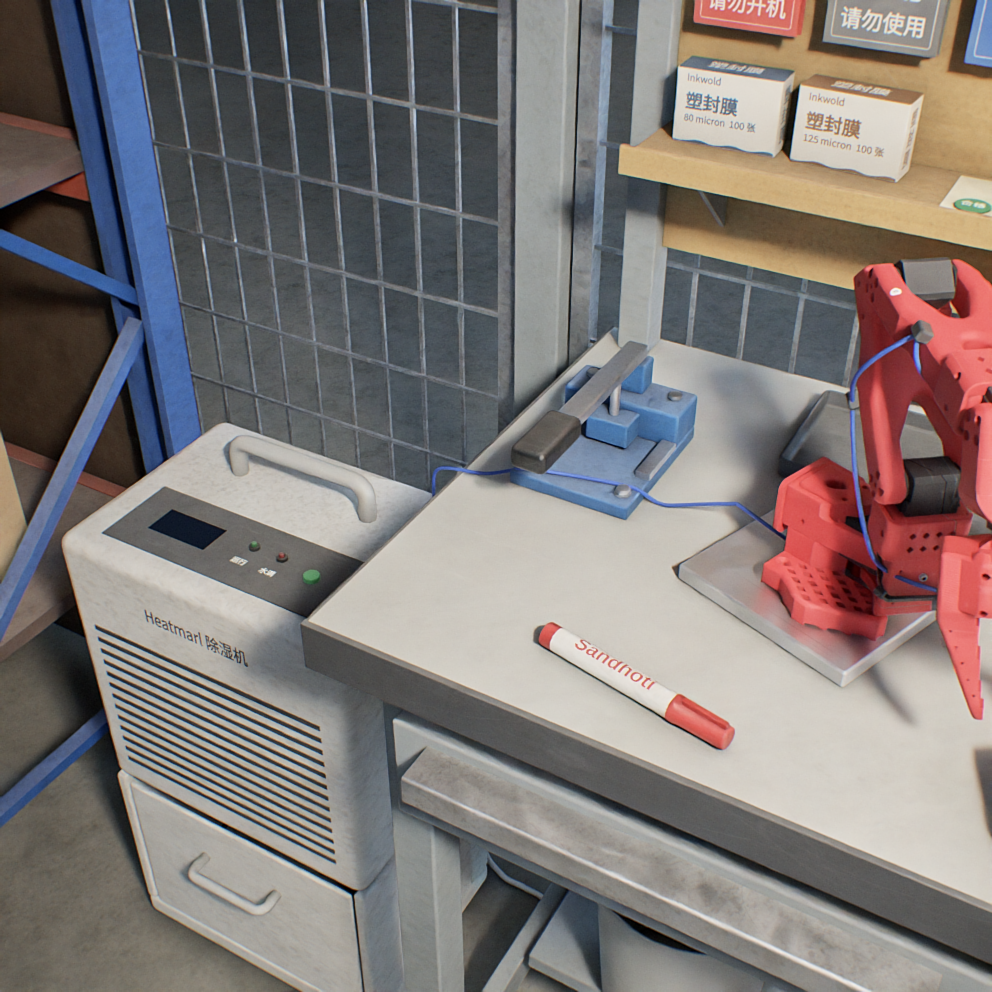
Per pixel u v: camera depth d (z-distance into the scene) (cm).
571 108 110.6
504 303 125.8
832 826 70.0
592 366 103.0
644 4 96.2
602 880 79.4
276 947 143.5
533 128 112.0
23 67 134.7
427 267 304.9
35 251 123.2
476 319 283.2
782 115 93.2
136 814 144.7
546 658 81.0
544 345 124.1
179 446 148.7
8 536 148.4
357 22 476.9
